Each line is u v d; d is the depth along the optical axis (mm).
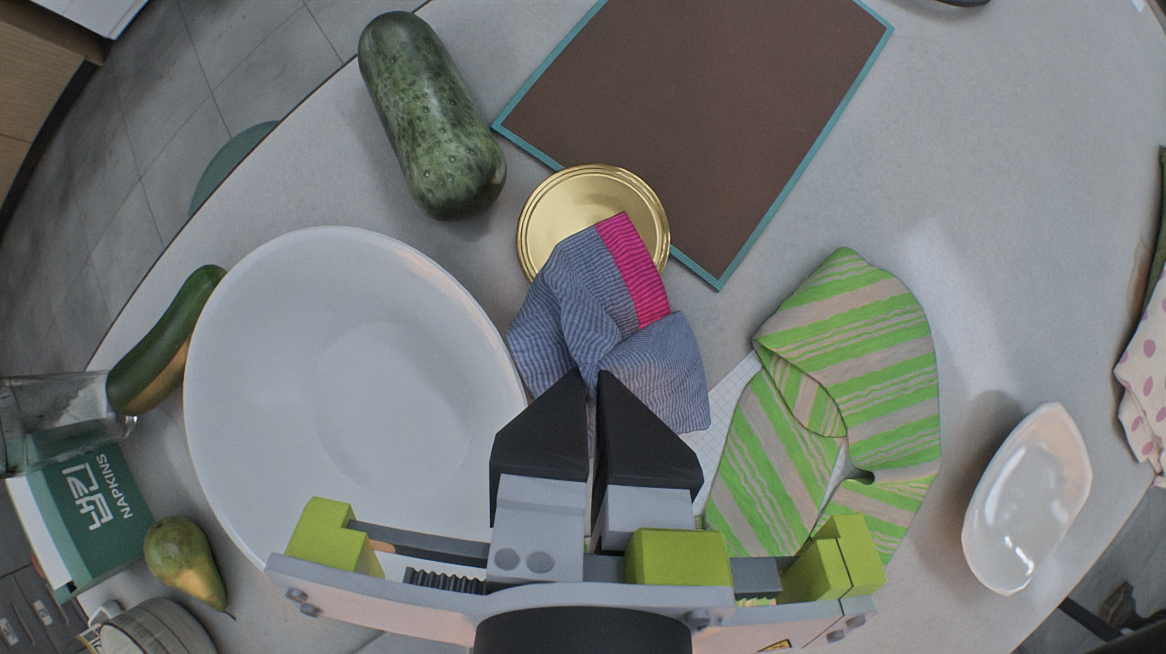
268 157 277
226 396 226
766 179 253
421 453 264
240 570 292
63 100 1094
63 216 1151
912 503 254
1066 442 223
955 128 245
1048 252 241
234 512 212
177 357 249
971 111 243
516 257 268
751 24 250
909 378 251
